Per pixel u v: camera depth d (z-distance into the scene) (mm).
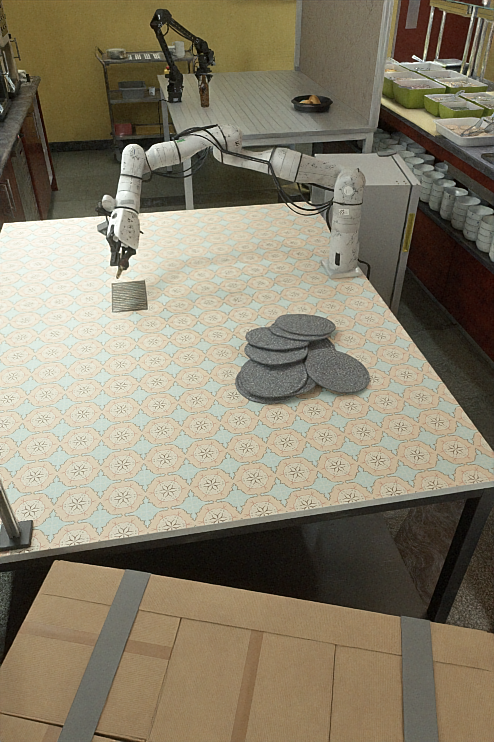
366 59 3630
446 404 1451
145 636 935
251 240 2213
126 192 1720
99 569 1032
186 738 817
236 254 2118
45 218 4144
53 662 903
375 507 1247
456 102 3419
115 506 1194
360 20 3649
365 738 818
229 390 1494
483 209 3032
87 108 5663
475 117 3309
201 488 1233
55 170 5404
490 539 2141
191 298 1866
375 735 821
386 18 3238
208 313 1793
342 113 3868
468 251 3011
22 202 3418
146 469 1276
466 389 2839
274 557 1812
